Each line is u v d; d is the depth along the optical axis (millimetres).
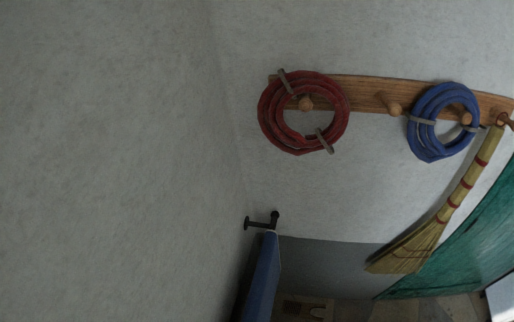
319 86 319
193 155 328
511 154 269
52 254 110
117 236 181
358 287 994
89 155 151
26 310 74
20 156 90
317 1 273
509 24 137
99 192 162
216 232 429
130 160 201
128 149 197
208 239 392
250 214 698
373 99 333
